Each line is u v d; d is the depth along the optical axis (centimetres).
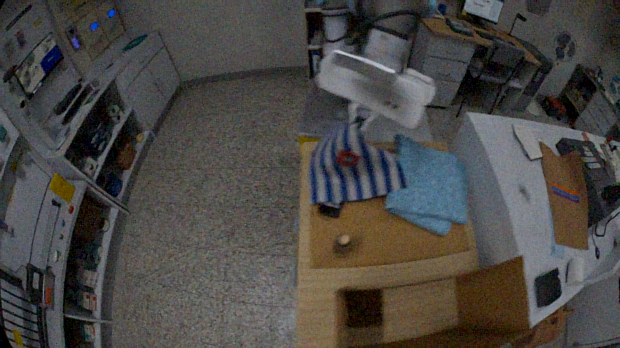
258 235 125.5
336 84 37.6
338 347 28.5
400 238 45.4
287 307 102.8
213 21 155.5
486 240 41.5
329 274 41.9
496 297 24.4
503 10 126.9
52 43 48.3
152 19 136.7
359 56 26.3
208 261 115.5
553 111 177.9
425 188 48.3
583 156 34.5
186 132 174.1
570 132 48.2
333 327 35.8
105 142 111.6
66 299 57.1
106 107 124.6
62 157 66.1
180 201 137.4
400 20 26.5
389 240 45.3
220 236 124.6
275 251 120.3
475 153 47.7
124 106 133.3
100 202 109.6
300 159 154.7
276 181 145.5
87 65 97.7
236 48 183.5
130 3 112.9
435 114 178.6
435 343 25.9
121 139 147.1
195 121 181.1
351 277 41.4
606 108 99.2
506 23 137.5
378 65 25.4
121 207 127.7
